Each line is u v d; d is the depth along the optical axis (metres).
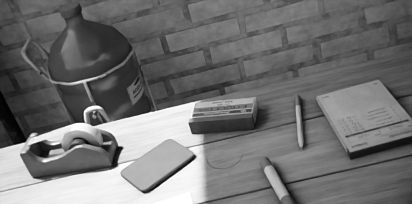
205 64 1.979
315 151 0.768
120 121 0.970
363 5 1.901
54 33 1.872
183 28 1.899
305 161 0.755
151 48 1.928
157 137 0.897
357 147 0.734
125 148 0.891
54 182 0.857
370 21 1.936
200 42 1.930
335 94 0.856
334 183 0.704
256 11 1.884
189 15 1.873
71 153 0.844
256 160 0.783
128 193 0.789
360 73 0.915
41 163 0.860
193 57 1.960
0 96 1.892
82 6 1.827
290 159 0.767
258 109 0.896
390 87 0.859
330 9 1.898
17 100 2.003
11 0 1.796
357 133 0.760
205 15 1.873
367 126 0.768
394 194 0.663
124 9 1.840
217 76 2.010
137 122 0.953
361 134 0.756
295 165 0.753
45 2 1.805
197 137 0.869
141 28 1.884
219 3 1.854
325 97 0.856
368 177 0.698
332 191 0.692
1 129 2.066
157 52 1.938
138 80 1.678
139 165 0.829
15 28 1.847
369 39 1.976
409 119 0.759
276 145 0.802
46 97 2.006
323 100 0.850
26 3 1.802
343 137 0.760
